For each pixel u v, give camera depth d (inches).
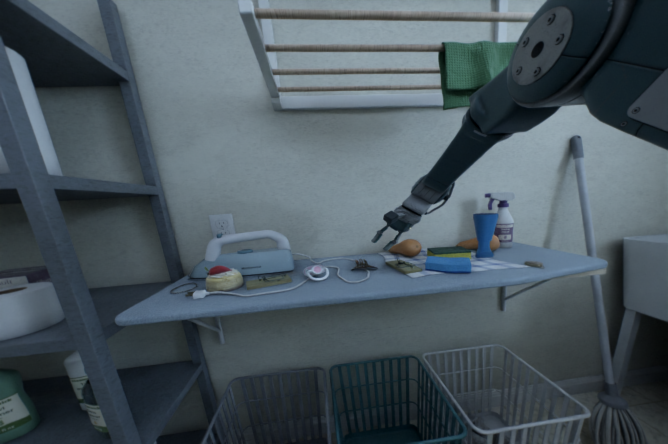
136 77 25.72
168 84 26.18
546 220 34.75
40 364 30.82
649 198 35.94
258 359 34.13
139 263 29.65
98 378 17.80
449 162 15.75
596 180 34.34
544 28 7.34
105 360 18.09
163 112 26.66
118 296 25.33
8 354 16.75
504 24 28.10
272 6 25.79
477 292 35.92
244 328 32.93
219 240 24.60
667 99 5.31
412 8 27.32
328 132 29.01
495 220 24.45
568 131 32.38
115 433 18.86
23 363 30.55
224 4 25.28
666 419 36.33
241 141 28.14
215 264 24.69
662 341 42.18
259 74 26.95
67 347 17.11
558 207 34.54
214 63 26.26
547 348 39.61
